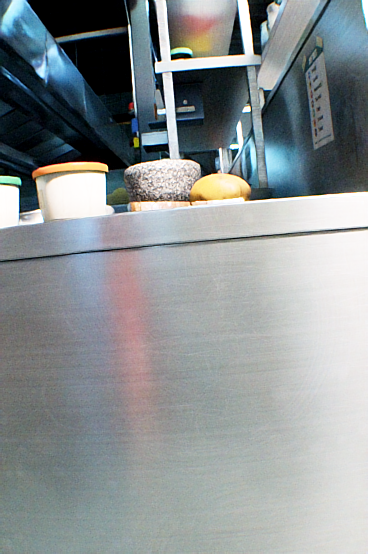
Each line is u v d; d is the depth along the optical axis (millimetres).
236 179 791
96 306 501
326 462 515
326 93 650
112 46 5622
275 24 1113
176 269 494
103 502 527
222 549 531
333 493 519
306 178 847
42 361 509
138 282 497
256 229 484
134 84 3118
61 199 512
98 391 511
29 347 508
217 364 505
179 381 508
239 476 519
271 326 499
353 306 495
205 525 527
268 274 493
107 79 6910
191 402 510
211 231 486
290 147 952
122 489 524
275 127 1088
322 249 489
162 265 494
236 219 484
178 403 510
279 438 513
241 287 495
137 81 3101
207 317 499
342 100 586
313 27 650
